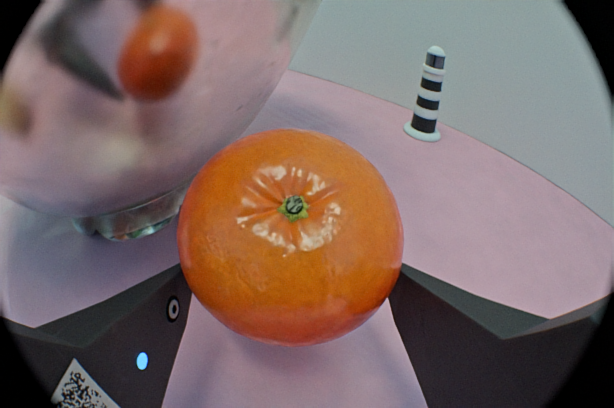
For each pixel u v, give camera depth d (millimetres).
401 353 123
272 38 107
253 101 138
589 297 125
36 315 112
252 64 109
